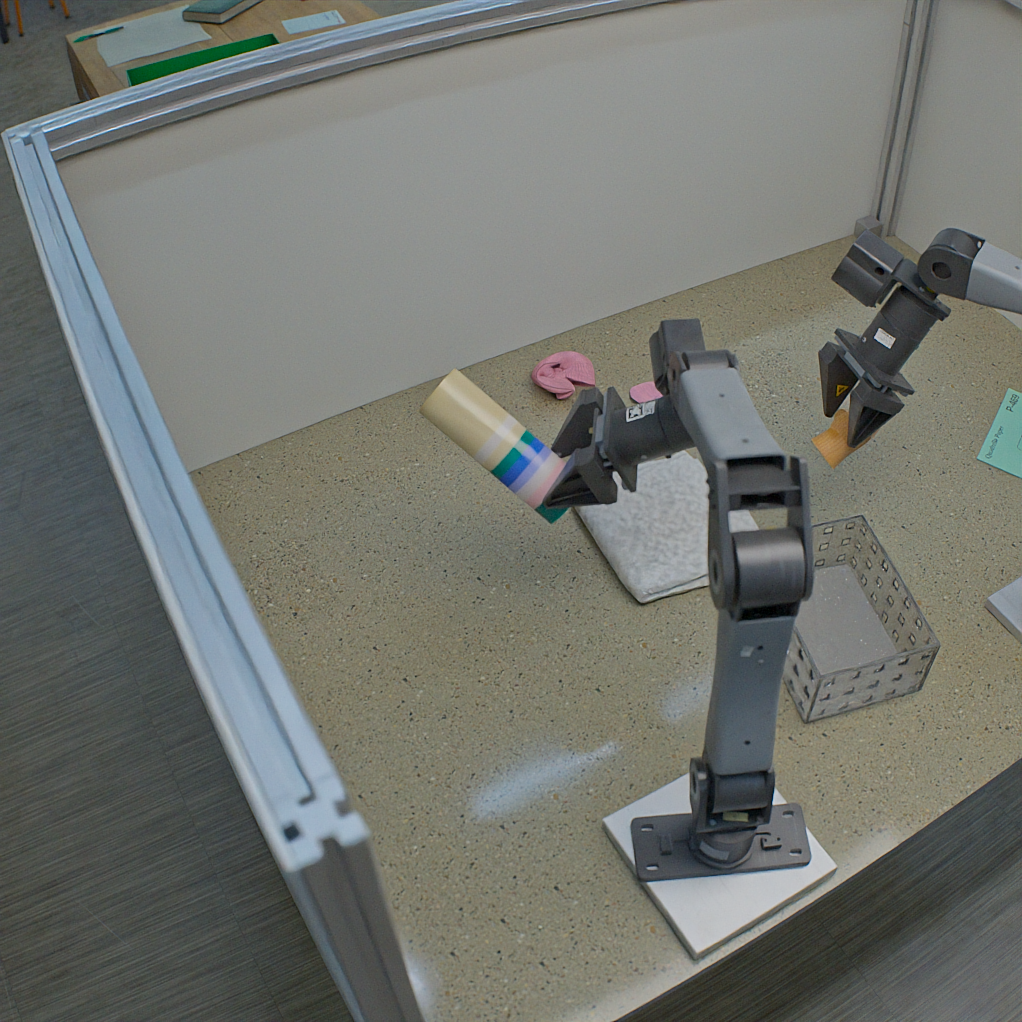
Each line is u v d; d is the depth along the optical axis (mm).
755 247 1888
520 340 1752
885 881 1922
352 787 1224
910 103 1782
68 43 2509
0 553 2508
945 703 1285
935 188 1855
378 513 1516
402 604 1407
